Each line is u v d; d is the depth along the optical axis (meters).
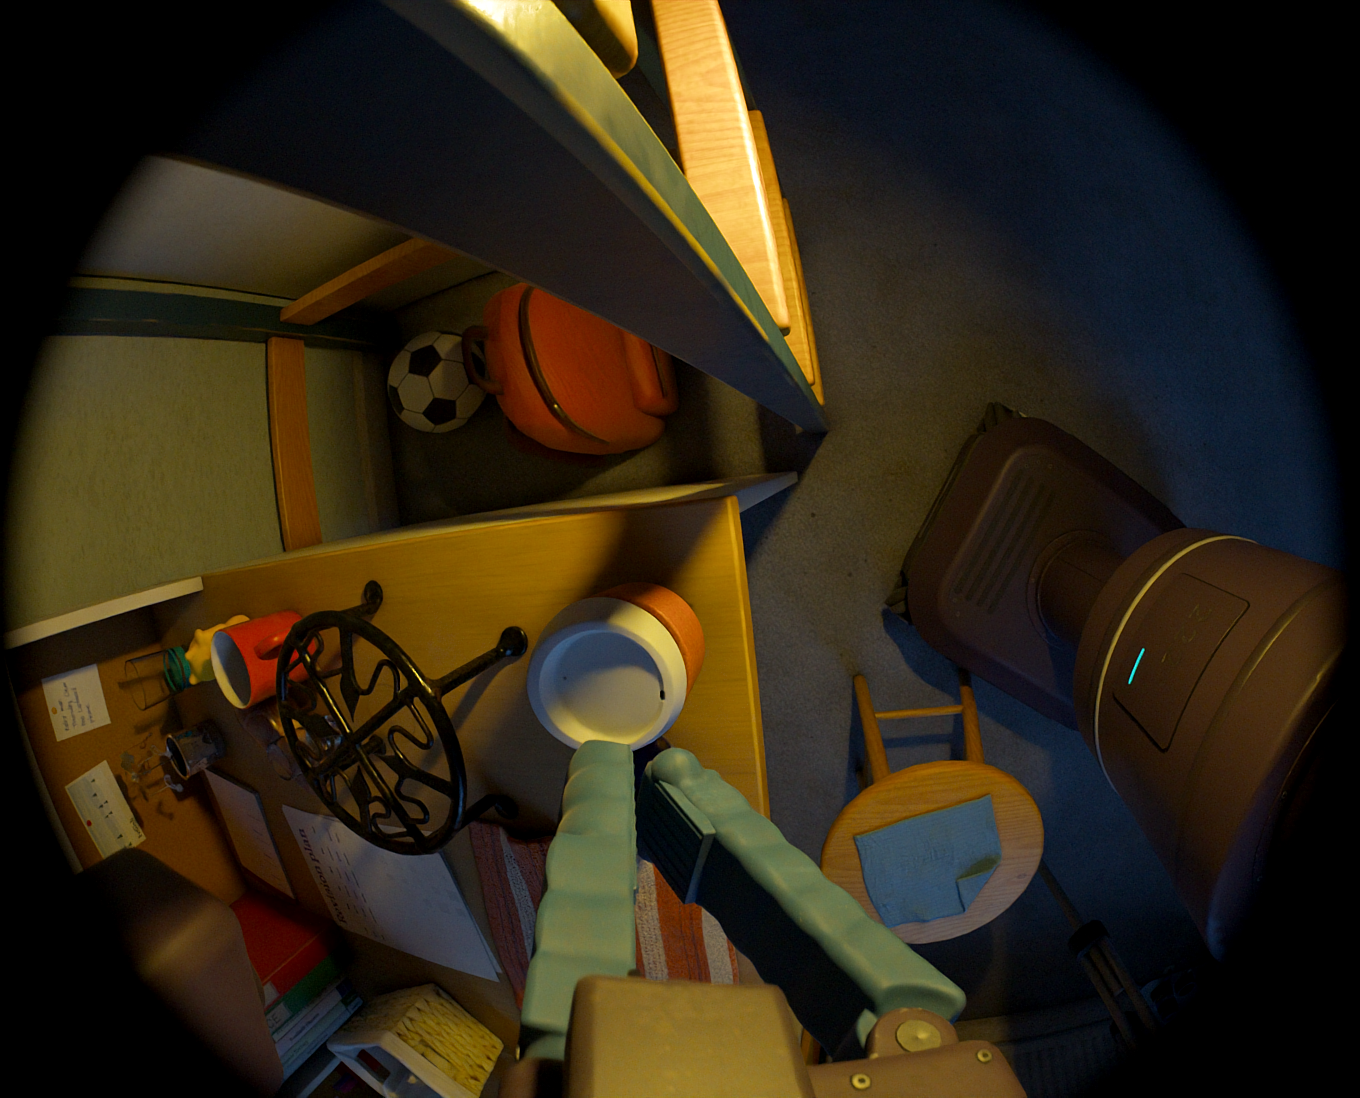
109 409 0.617
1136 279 0.830
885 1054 0.088
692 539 0.414
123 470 0.658
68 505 0.548
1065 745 1.042
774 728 1.209
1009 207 0.884
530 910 0.523
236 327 0.817
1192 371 0.828
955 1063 0.073
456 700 0.497
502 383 0.779
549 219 0.086
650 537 0.421
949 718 1.105
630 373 0.968
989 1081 0.067
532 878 0.500
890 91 0.889
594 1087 0.051
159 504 0.737
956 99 0.853
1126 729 0.379
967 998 1.202
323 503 1.144
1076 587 0.680
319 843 0.617
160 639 0.670
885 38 0.853
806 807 1.222
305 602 0.535
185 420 0.786
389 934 0.618
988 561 0.849
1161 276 0.808
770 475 0.938
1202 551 0.377
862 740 1.163
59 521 0.531
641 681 0.316
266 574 0.549
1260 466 0.803
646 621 0.317
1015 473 0.814
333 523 1.172
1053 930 1.106
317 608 0.531
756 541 1.150
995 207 0.893
